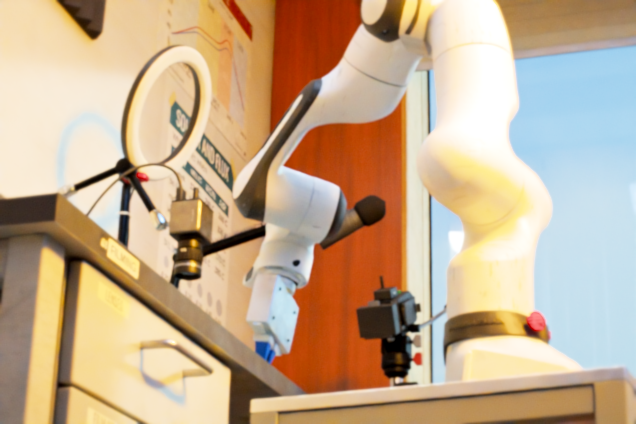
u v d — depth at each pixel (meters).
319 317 3.459
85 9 2.604
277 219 2.099
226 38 3.458
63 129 2.523
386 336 2.744
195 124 2.521
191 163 3.136
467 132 1.641
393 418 1.410
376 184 3.562
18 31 2.384
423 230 3.683
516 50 3.554
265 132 3.703
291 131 2.048
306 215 2.095
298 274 2.147
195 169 3.156
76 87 2.594
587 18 3.530
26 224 1.162
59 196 1.164
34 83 2.426
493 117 1.699
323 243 2.456
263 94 3.719
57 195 1.163
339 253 3.515
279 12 3.886
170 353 1.396
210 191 3.237
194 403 1.445
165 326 1.391
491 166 1.639
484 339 1.592
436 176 1.636
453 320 1.627
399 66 1.990
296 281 2.151
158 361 1.364
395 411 1.413
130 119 2.317
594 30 3.511
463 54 1.764
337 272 3.495
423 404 1.402
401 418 1.407
